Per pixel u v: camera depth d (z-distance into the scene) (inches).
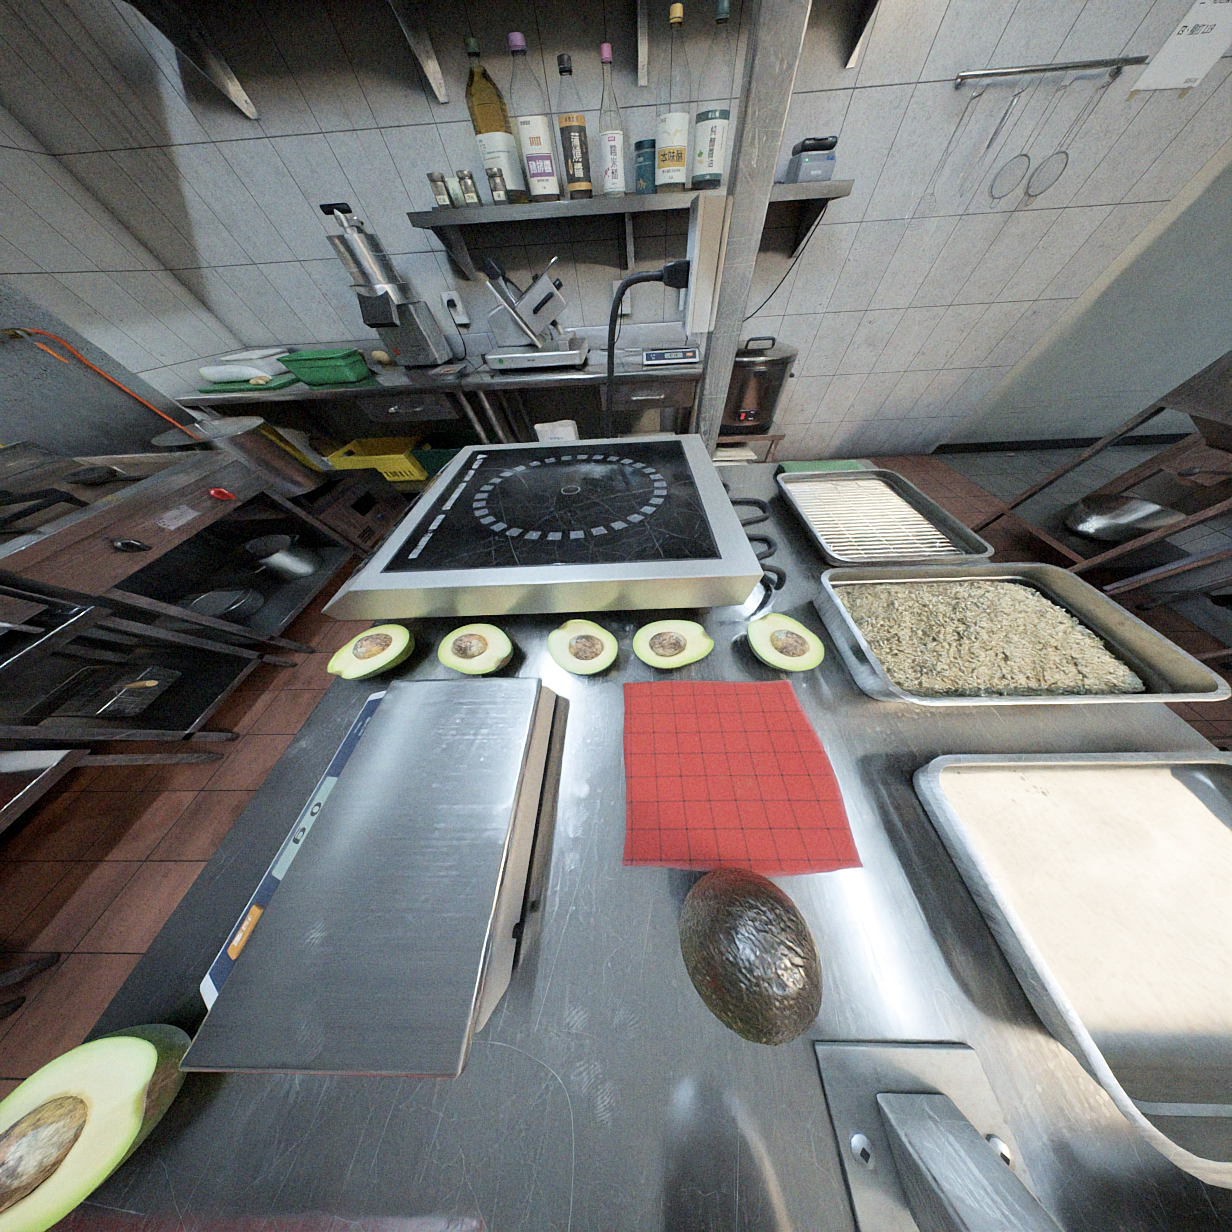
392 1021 5.95
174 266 50.87
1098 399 72.37
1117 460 78.61
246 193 44.32
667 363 50.97
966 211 46.59
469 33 34.60
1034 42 35.41
